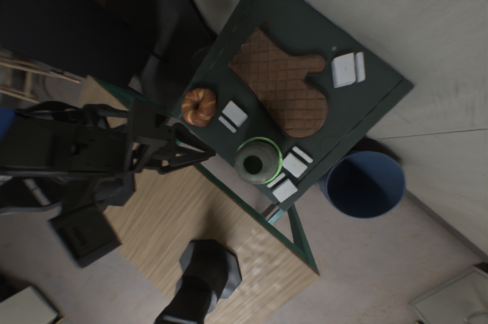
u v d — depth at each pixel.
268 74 0.331
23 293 1.724
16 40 0.545
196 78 0.395
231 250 0.410
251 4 0.343
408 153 0.511
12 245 1.821
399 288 0.945
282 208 0.397
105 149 0.131
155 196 0.439
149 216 0.455
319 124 0.326
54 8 0.561
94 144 0.126
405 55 0.273
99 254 0.109
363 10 0.262
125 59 0.846
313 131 0.332
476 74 0.227
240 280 0.408
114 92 0.452
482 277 0.789
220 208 0.398
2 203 0.281
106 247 0.112
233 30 0.359
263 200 1.051
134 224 0.473
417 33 0.236
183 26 0.985
